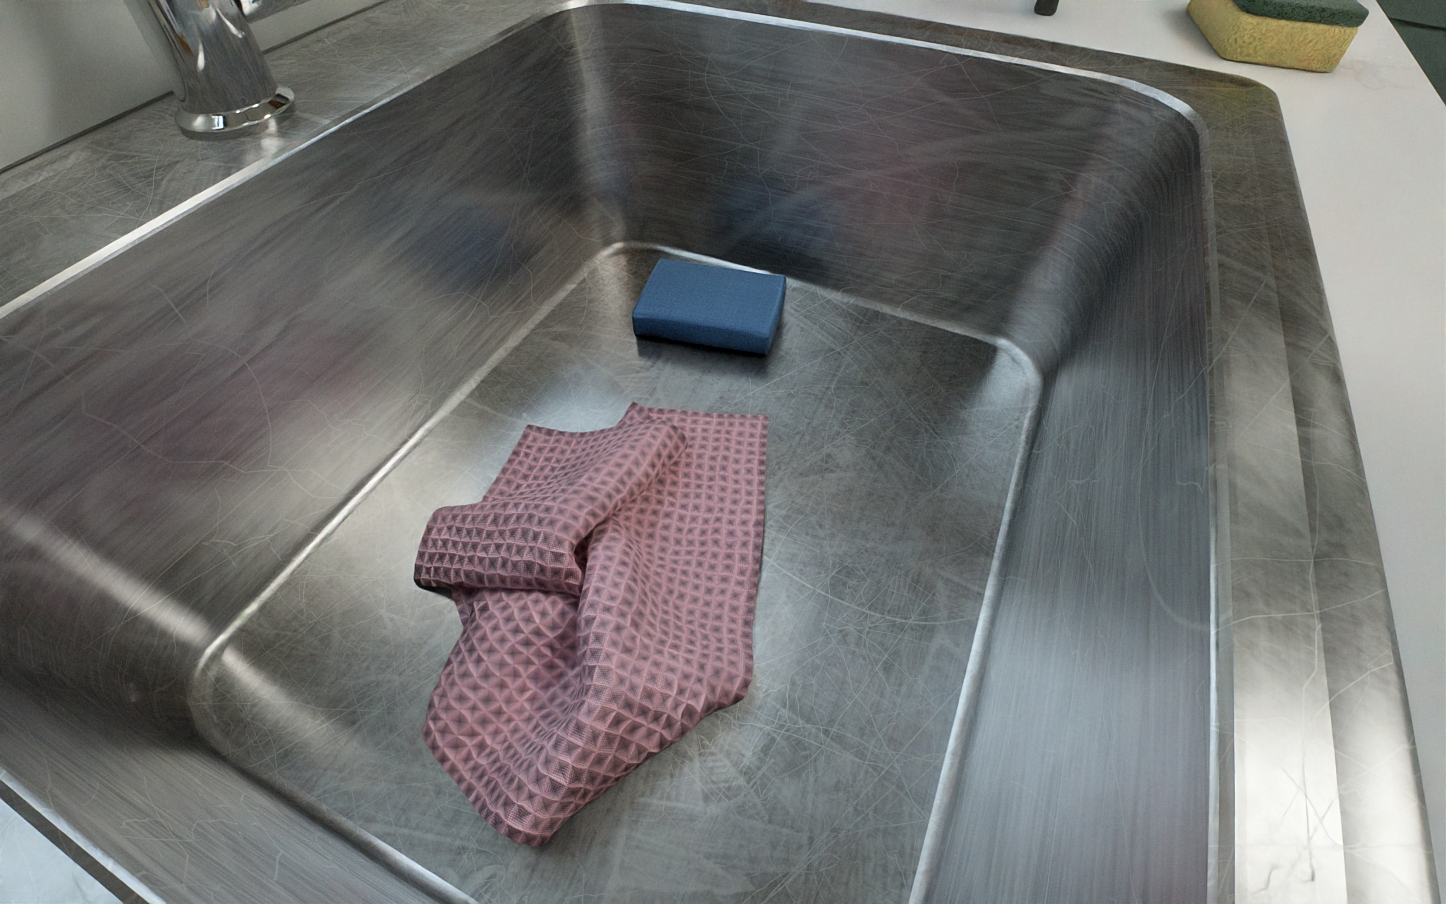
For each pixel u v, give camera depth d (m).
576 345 0.464
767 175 0.463
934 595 0.341
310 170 0.301
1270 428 0.183
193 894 0.124
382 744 0.293
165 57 0.272
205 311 0.277
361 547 0.358
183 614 0.304
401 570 0.349
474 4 0.413
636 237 0.538
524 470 0.389
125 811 0.146
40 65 0.281
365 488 0.382
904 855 0.266
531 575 0.311
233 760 0.284
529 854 0.266
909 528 0.368
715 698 0.290
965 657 0.320
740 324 0.444
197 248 0.267
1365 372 0.201
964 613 0.335
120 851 0.123
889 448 0.405
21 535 0.237
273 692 0.307
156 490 0.279
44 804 0.123
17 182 0.270
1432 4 0.732
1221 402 0.190
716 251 0.523
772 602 0.339
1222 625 0.147
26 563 0.238
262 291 0.297
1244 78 0.342
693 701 0.284
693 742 0.294
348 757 0.289
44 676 0.224
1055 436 0.355
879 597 0.341
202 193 0.265
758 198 0.478
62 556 0.251
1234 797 0.122
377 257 0.348
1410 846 0.115
